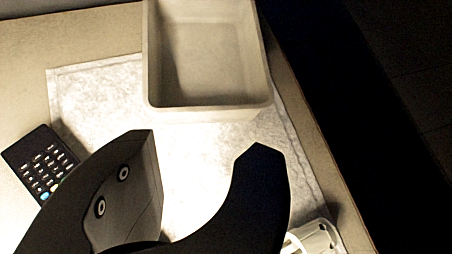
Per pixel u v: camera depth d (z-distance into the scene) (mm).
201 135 316
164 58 342
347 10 1609
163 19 363
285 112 345
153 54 320
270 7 1520
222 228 87
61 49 333
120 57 339
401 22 1644
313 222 274
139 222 138
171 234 271
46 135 268
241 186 105
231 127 325
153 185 149
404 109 1391
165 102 319
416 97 1434
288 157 322
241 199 98
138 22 366
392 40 1571
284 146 326
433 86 1484
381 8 1665
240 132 325
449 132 1380
